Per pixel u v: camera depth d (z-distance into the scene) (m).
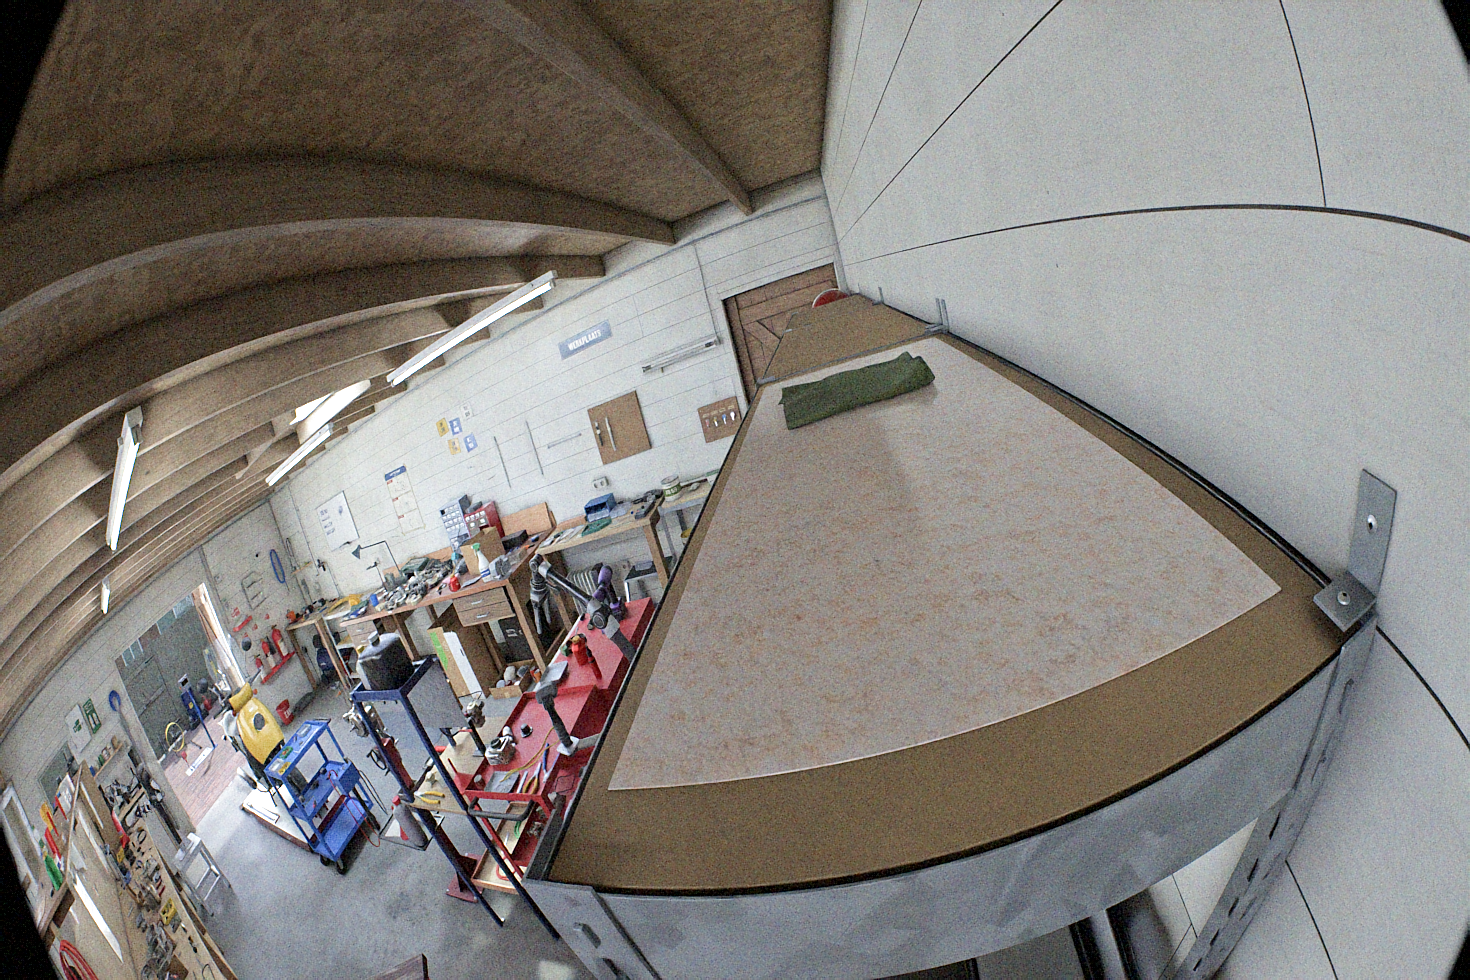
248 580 4.348
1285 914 0.117
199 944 0.698
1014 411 0.437
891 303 1.565
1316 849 0.105
